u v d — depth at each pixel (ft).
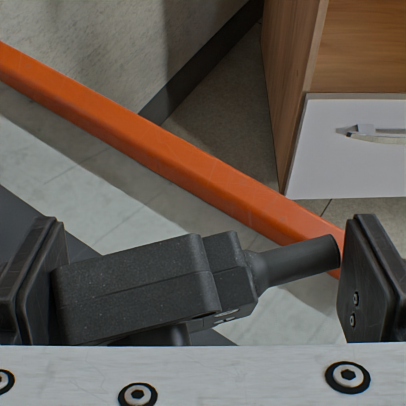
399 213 3.753
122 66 3.264
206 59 4.241
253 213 0.666
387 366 0.232
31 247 0.407
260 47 4.358
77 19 2.671
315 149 3.129
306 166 3.272
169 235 0.697
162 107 4.006
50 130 0.784
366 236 0.426
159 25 3.386
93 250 0.679
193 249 0.417
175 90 4.049
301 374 0.229
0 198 0.716
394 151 3.165
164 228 0.702
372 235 0.421
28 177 0.742
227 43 4.431
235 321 0.639
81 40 2.790
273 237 0.677
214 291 0.412
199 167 0.695
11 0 2.215
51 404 0.213
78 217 0.710
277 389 0.221
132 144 0.720
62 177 0.742
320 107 2.815
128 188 0.733
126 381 0.226
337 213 3.751
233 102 4.256
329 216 3.738
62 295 0.405
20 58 0.797
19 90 0.808
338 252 0.466
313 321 0.639
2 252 0.675
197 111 4.207
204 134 4.092
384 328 0.362
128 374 0.230
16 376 0.227
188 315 0.400
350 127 2.963
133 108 3.644
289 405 0.212
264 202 0.669
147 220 0.708
